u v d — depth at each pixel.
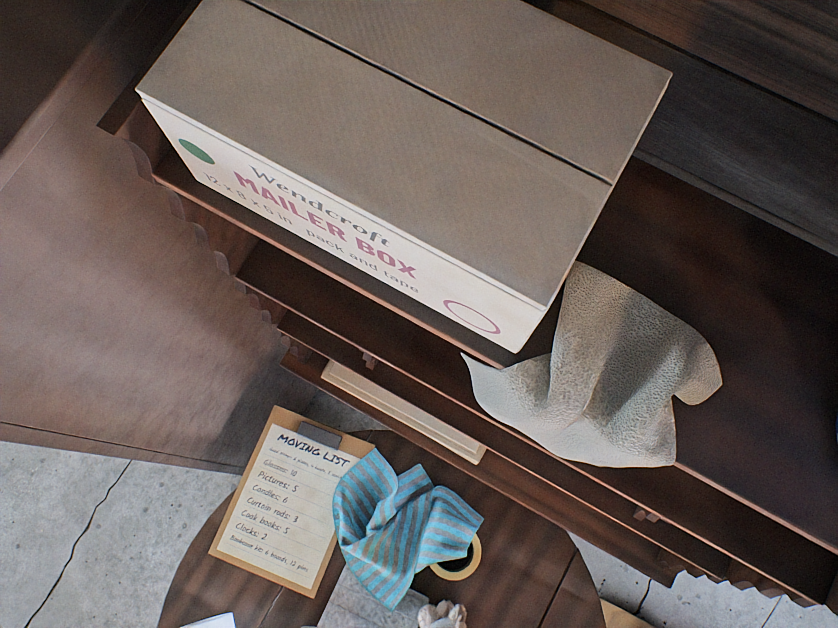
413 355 0.863
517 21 0.488
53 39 0.596
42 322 0.742
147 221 0.830
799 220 0.749
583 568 1.376
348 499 1.388
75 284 0.762
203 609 1.352
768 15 0.545
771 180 0.715
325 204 0.478
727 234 0.598
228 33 0.484
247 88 0.473
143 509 2.087
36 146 0.611
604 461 0.628
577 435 0.644
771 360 0.569
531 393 0.556
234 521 1.391
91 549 2.056
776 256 0.593
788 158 0.674
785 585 0.799
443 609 1.317
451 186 0.455
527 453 1.098
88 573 2.039
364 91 0.473
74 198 0.690
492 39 0.484
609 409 0.555
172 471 2.116
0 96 0.581
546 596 1.361
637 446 0.543
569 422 0.561
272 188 0.509
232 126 0.465
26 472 2.112
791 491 0.542
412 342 0.867
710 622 2.019
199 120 0.466
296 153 0.460
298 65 0.478
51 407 0.841
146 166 0.606
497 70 0.478
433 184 0.456
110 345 0.895
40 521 2.075
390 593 1.350
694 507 0.818
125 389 0.994
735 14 0.560
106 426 0.997
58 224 0.688
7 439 0.790
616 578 2.048
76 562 2.046
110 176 0.725
